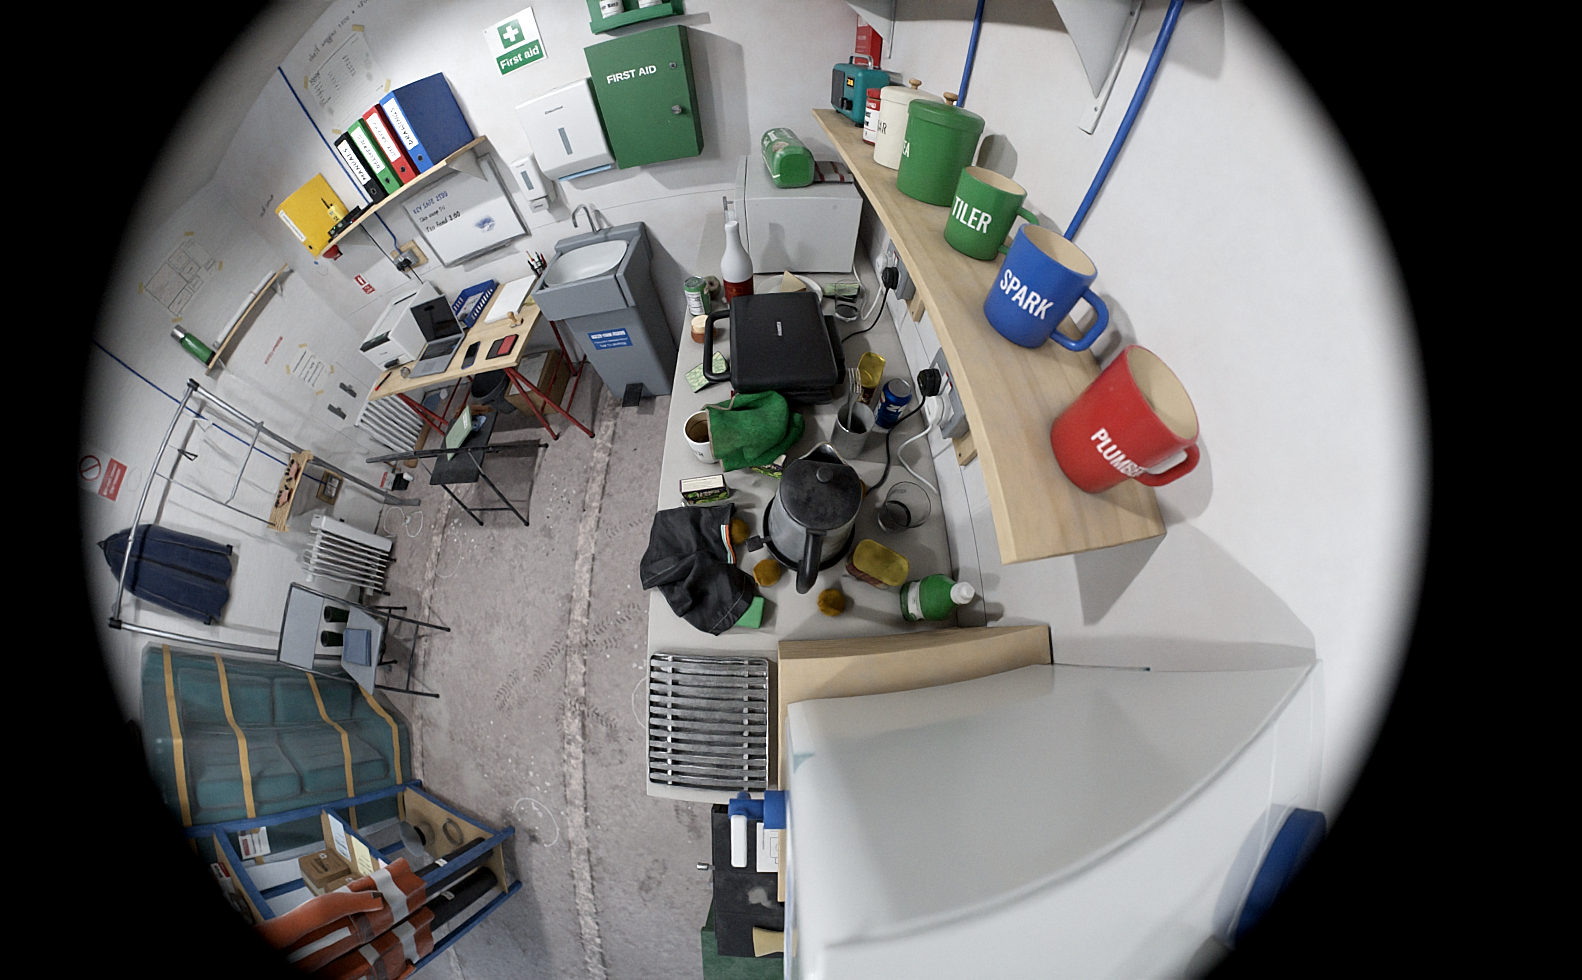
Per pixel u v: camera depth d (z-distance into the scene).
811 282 0.955
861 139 0.538
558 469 1.792
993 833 0.067
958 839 0.070
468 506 1.734
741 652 0.584
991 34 0.198
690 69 0.662
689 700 0.534
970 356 0.259
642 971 0.604
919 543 0.644
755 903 0.429
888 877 0.060
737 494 0.711
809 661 0.339
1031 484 0.209
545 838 0.966
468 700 1.262
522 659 1.369
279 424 0.926
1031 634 0.322
